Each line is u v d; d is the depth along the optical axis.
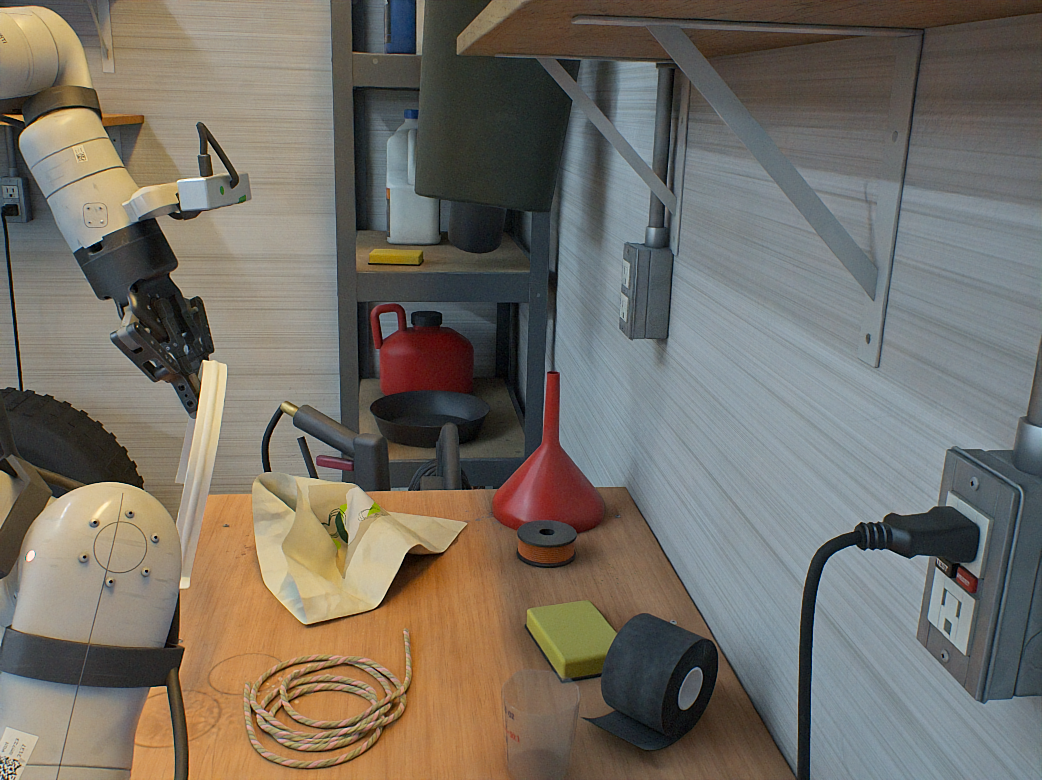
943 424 0.550
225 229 2.399
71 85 0.819
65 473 2.165
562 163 1.828
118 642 0.439
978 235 0.516
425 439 2.011
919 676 0.577
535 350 1.917
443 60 1.326
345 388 1.892
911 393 0.584
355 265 1.828
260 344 2.490
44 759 0.415
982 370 0.513
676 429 1.083
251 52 2.293
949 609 0.459
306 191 2.397
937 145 0.554
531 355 1.919
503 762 0.760
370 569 1.001
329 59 2.318
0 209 2.283
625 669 0.783
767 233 0.812
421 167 1.380
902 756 0.598
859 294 0.650
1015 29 0.484
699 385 0.999
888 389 0.612
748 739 0.797
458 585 1.036
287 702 0.814
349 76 1.733
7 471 0.500
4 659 0.422
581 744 0.785
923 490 0.572
